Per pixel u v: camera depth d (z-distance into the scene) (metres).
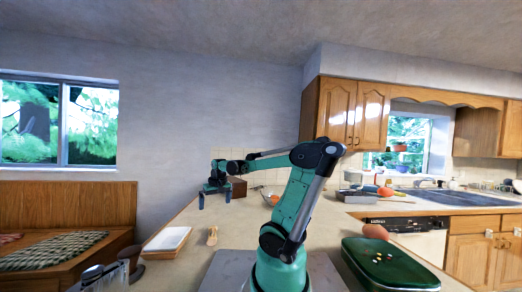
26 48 1.042
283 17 0.858
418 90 1.186
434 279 0.305
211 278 0.329
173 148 1.212
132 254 0.322
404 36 0.959
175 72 1.190
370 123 1.113
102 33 1.034
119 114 1.144
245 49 1.139
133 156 1.171
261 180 1.324
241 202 0.857
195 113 1.226
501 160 1.739
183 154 1.225
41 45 1.054
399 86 1.158
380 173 1.553
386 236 0.482
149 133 1.181
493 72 1.253
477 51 1.066
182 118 1.213
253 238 0.505
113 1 0.803
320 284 0.325
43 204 1.081
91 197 1.125
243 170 0.329
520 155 1.354
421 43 1.012
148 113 1.174
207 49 1.156
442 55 1.121
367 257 0.364
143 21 0.923
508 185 1.287
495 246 0.955
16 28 1.019
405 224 0.840
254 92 1.290
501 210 0.922
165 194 1.218
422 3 0.751
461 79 1.207
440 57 1.144
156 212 1.214
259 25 0.919
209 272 0.345
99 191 1.131
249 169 0.337
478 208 0.915
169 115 1.197
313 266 0.376
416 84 1.145
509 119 1.315
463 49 1.052
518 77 1.297
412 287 0.292
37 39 1.049
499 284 0.978
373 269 0.326
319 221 0.652
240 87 1.270
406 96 1.171
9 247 0.880
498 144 1.336
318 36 0.987
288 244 0.181
